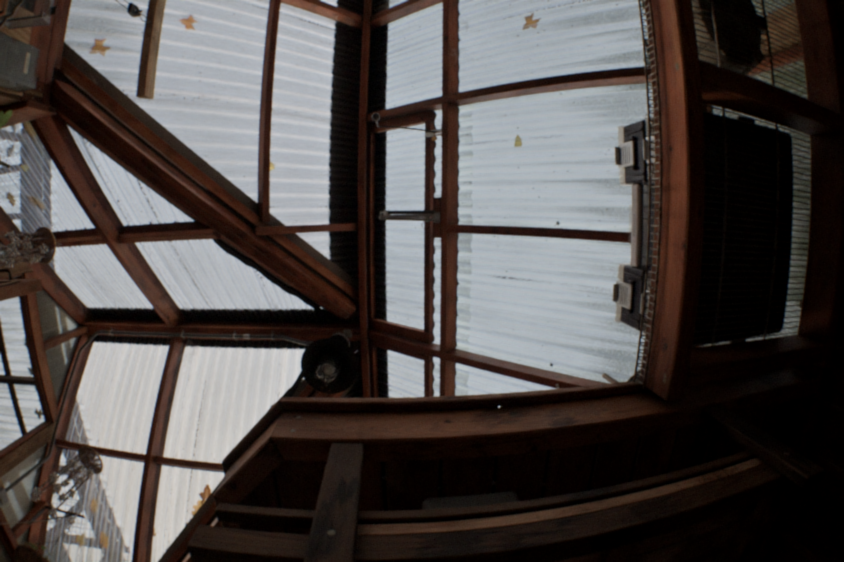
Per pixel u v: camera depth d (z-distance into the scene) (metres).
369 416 0.594
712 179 0.628
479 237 1.903
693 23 0.482
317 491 0.625
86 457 1.636
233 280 2.099
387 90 2.147
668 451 0.693
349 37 2.100
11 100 0.794
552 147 1.611
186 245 1.845
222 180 1.669
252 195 1.810
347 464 0.470
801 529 0.621
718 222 0.642
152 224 1.669
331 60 2.047
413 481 0.639
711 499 0.382
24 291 0.827
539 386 1.771
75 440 1.837
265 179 1.781
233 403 2.162
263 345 2.398
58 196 1.437
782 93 0.517
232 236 1.652
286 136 1.906
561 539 0.359
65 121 1.148
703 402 0.593
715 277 0.656
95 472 1.668
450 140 1.834
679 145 0.530
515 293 1.812
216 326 2.254
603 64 1.400
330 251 2.223
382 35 2.120
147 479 1.693
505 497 0.488
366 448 0.528
